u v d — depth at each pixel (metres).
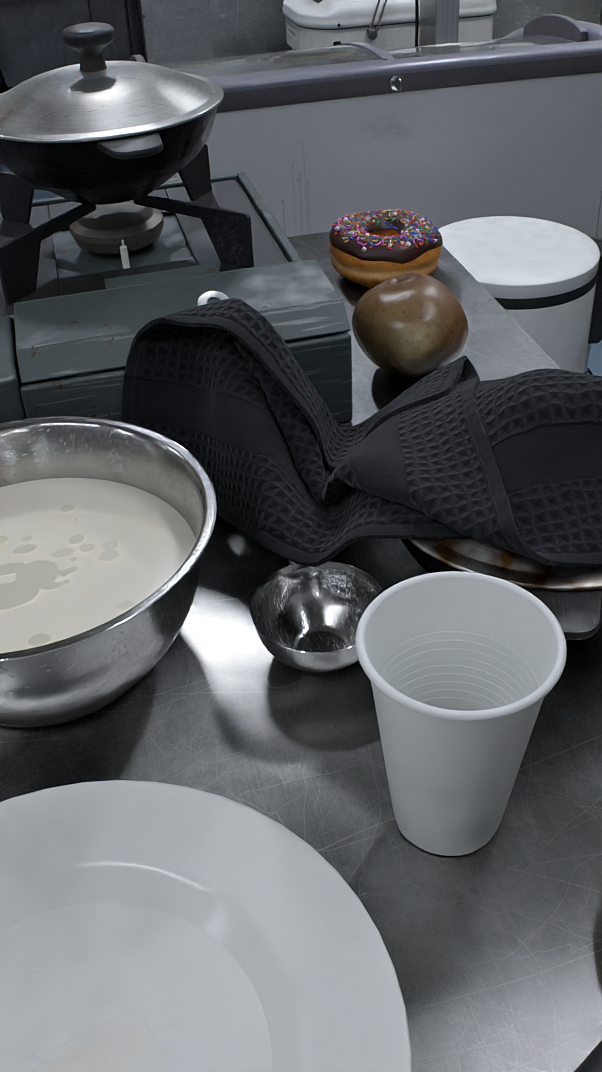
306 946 0.398
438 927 0.419
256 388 0.613
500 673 0.440
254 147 1.851
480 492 0.502
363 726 0.508
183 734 0.508
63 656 0.446
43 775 0.491
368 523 0.531
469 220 1.828
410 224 0.915
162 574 0.523
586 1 3.276
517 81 1.898
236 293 0.681
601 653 0.540
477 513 0.495
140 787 0.458
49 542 0.548
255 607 0.540
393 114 1.878
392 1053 0.359
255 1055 0.377
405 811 0.435
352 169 1.923
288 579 0.559
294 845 0.430
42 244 0.808
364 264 0.884
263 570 0.607
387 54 1.899
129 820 0.447
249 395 0.608
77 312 0.669
